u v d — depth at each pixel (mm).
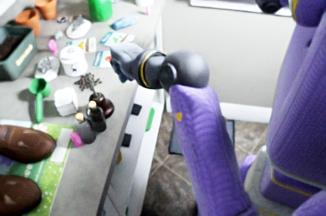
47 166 633
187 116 327
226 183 313
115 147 673
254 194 878
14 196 540
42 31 1012
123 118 732
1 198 534
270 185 811
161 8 1126
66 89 743
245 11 1216
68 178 618
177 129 347
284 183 757
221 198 310
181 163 1641
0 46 871
